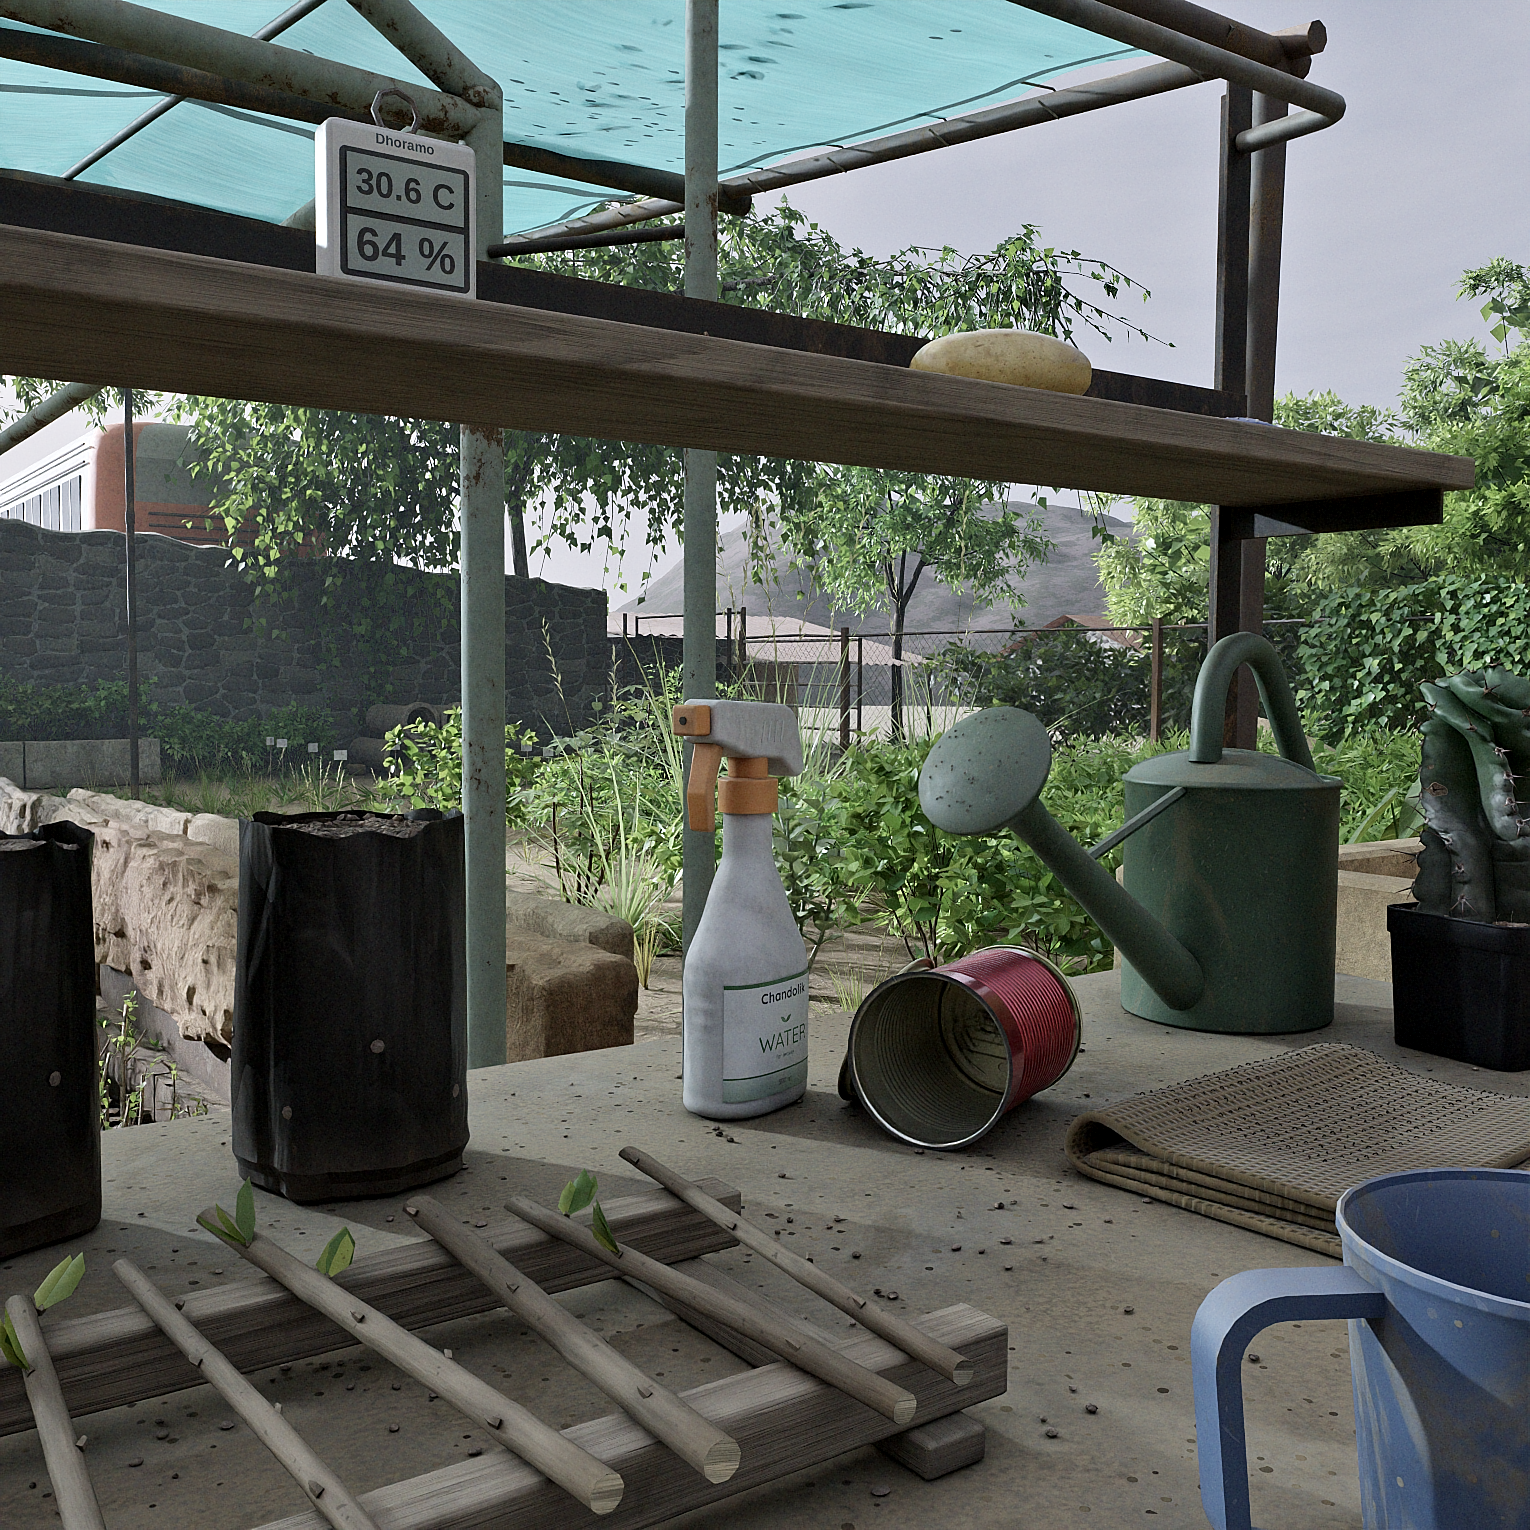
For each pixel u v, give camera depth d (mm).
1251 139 1215
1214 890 1009
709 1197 570
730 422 839
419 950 690
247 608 14847
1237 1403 353
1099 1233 653
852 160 4333
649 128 4123
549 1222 549
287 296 607
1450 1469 343
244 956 687
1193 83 3388
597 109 3935
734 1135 786
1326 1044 853
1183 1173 682
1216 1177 673
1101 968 3635
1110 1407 499
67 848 635
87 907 636
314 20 3548
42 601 13780
